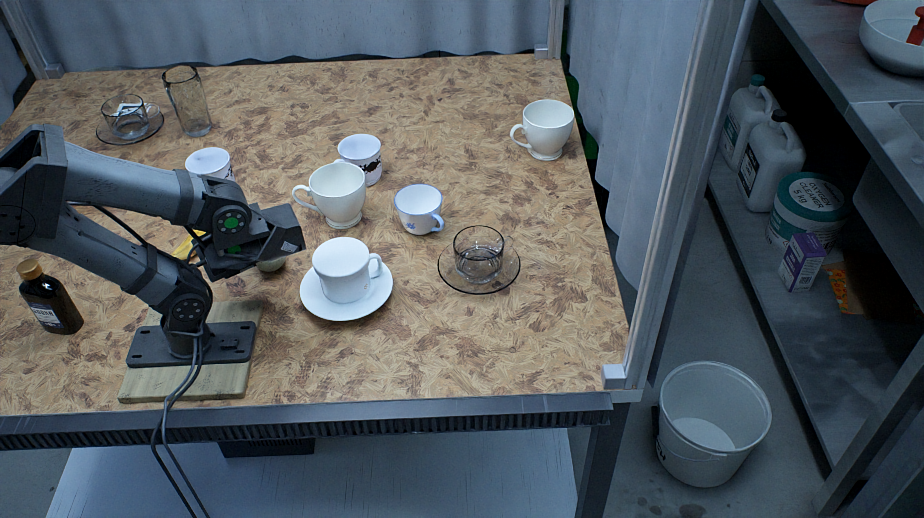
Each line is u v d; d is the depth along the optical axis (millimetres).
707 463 1832
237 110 1623
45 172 811
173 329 1043
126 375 1095
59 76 1737
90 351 1149
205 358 1101
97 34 1718
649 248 896
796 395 2141
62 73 1746
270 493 1713
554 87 1654
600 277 1232
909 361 1467
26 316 1205
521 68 1717
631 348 1011
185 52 1762
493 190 1402
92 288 1246
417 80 1692
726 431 2048
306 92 1668
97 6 1671
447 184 1419
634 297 2431
